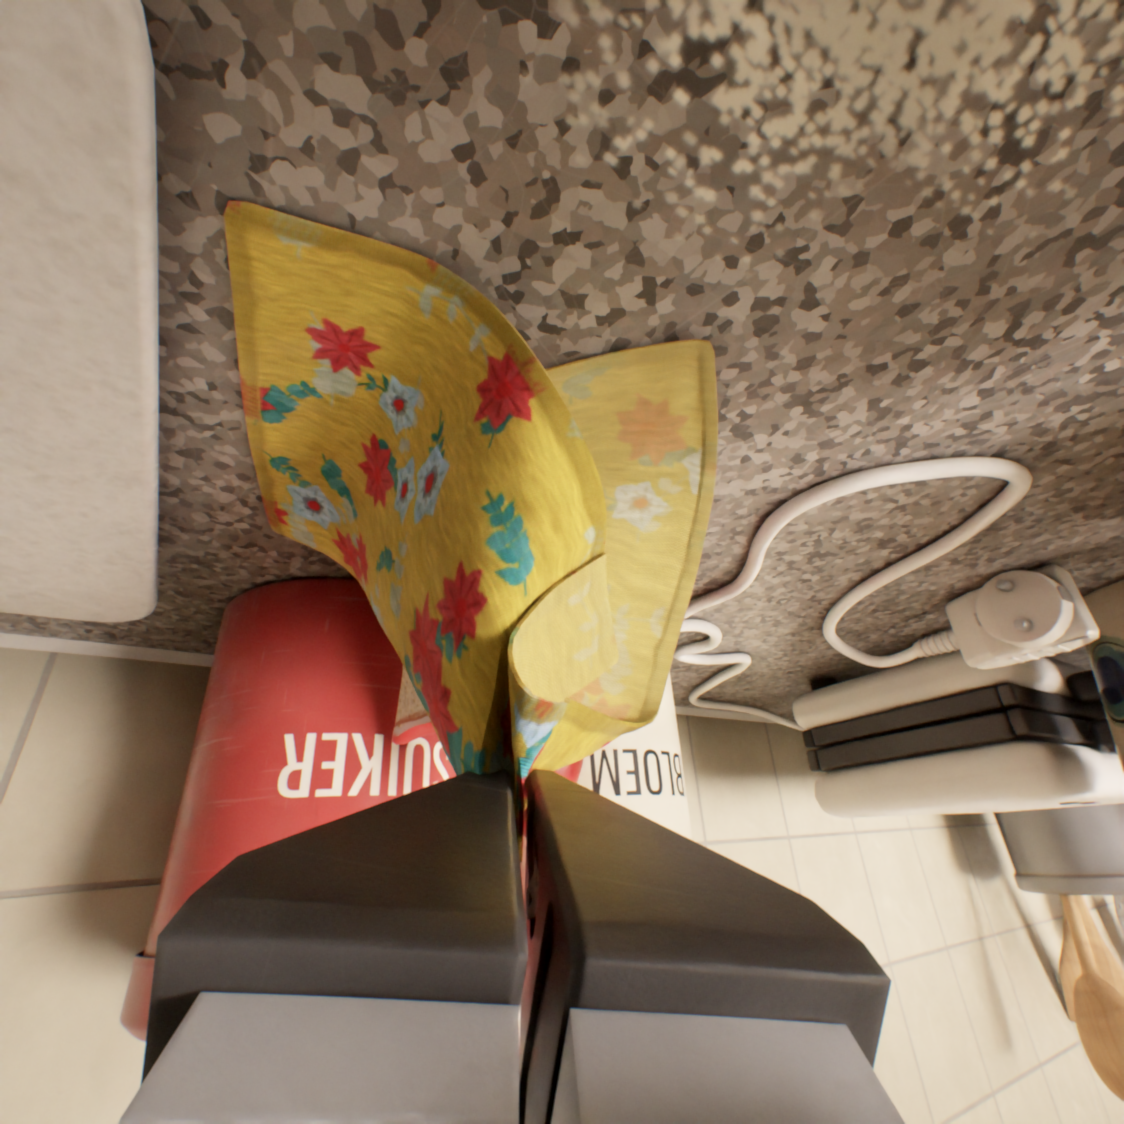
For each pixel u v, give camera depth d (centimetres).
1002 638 26.1
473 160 9.7
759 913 5.4
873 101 9.3
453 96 8.9
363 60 8.5
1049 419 17.0
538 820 8.0
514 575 10.0
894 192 10.7
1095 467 19.5
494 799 8.1
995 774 31.2
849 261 11.9
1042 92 9.4
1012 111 9.6
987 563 25.9
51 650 26.6
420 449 12.8
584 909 5.0
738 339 13.5
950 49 8.8
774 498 19.9
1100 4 8.4
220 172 9.7
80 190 8.1
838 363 14.4
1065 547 25.0
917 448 17.8
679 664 36.7
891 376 14.9
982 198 10.9
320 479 16.3
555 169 9.9
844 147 9.8
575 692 11.9
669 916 5.1
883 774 36.0
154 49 8.2
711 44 8.5
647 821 8.0
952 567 26.1
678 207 10.7
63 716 25.9
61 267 9.1
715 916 5.2
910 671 35.9
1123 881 52.6
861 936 49.0
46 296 9.5
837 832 52.7
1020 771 30.3
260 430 15.0
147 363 10.8
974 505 21.2
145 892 25.1
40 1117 21.3
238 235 10.5
